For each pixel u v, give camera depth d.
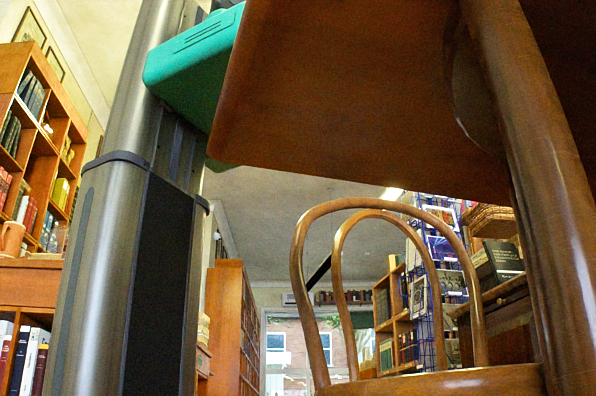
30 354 1.482
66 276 0.575
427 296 2.146
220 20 0.628
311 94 0.466
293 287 0.874
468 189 0.643
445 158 0.572
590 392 0.153
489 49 0.239
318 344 0.794
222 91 0.482
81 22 3.732
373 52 0.413
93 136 4.712
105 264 0.562
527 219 0.201
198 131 0.784
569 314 0.169
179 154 0.737
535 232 0.193
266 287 10.093
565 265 0.176
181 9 0.832
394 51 0.411
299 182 6.318
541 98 0.211
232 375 5.584
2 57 2.763
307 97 0.470
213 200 6.738
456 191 0.649
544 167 0.196
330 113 0.494
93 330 0.522
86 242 0.580
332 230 7.730
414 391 0.483
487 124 0.458
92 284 0.547
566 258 0.177
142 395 0.548
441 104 0.478
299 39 0.399
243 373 6.245
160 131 0.703
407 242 2.227
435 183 0.628
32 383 1.449
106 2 3.562
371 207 1.062
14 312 1.548
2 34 2.977
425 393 0.476
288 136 0.531
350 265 9.256
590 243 0.175
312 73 0.439
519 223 0.524
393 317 3.190
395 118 0.501
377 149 0.555
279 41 0.401
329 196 6.677
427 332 2.081
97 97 4.615
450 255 2.081
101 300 0.541
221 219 7.258
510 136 0.217
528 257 0.502
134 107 0.688
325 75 0.441
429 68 0.429
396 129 0.519
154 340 0.592
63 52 3.910
